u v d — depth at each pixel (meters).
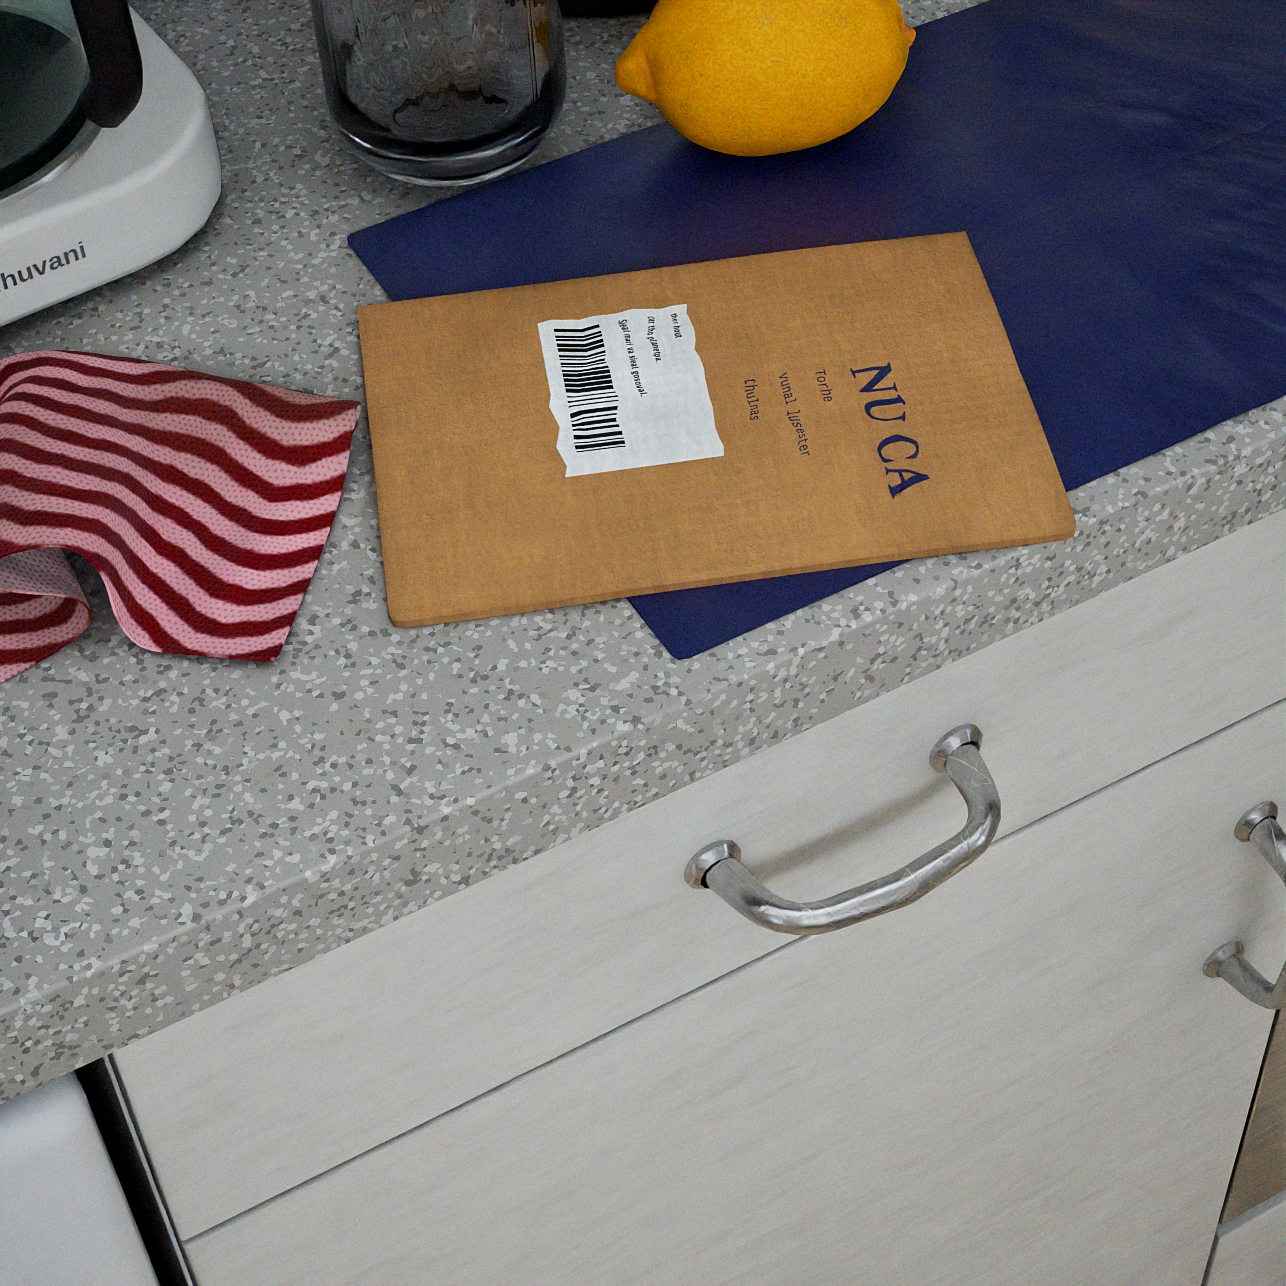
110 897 0.653
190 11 0.947
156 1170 0.746
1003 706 0.819
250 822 0.669
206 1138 0.748
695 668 0.702
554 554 0.730
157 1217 0.839
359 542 0.742
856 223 0.837
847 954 0.876
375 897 0.678
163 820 0.671
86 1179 0.697
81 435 0.735
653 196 0.853
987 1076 1.001
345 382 0.793
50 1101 0.677
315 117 0.895
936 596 0.721
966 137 0.869
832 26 0.815
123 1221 0.725
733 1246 0.984
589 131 0.883
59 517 0.699
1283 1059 1.159
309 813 0.670
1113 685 0.847
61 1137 0.678
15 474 0.715
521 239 0.839
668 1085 0.872
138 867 0.660
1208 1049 1.100
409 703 0.697
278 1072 0.744
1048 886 0.920
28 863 0.662
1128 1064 1.066
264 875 0.656
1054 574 0.745
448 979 0.758
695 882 0.787
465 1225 0.863
